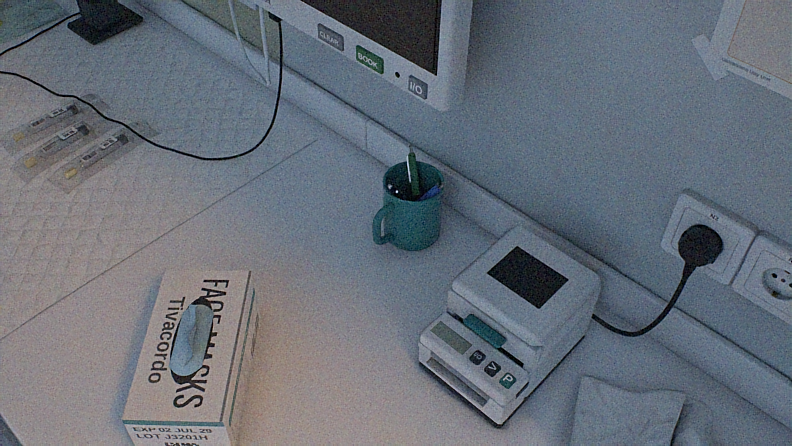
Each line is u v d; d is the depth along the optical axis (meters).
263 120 1.176
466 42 0.771
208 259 0.975
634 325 0.911
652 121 0.752
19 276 0.944
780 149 0.669
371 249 0.993
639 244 0.854
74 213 1.024
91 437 0.797
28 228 1.002
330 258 0.981
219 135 1.145
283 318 0.912
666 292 0.864
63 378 0.846
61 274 0.949
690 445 0.750
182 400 0.736
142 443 0.754
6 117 1.167
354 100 1.103
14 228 1.002
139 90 1.219
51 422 0.807
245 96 1.217
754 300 0.764
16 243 0.983
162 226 1.012
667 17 0.681
